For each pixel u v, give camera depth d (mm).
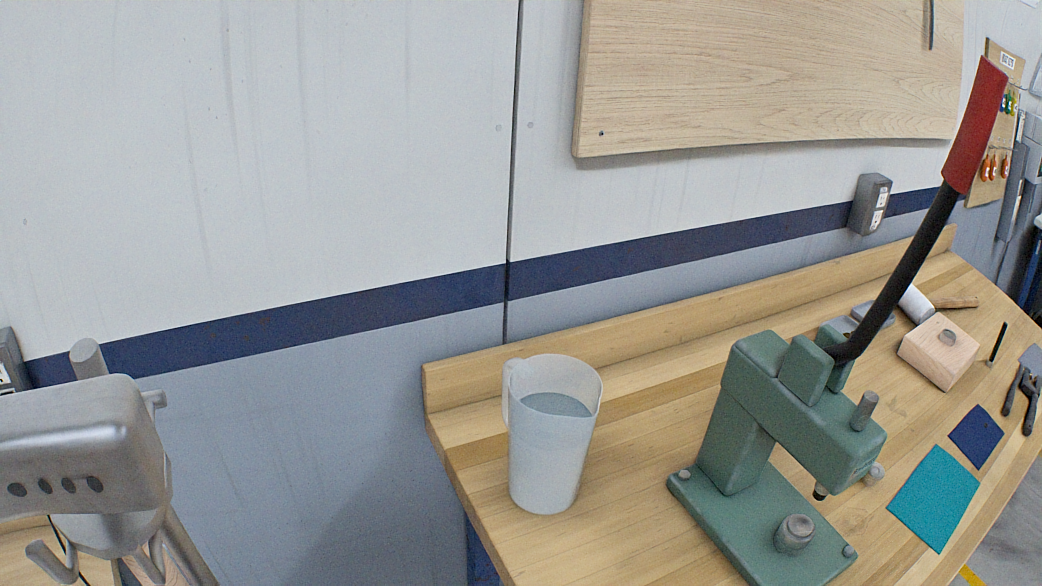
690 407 847
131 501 148
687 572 608
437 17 577
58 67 393
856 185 1043
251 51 511
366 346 743
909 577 551
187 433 684
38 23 354
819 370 515
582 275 842
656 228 859
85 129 454
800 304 1094
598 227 810
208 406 680
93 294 541
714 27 699
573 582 598
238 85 522
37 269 482
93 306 547
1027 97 1437
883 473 693
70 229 493
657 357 946
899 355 961
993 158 1265
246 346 667
